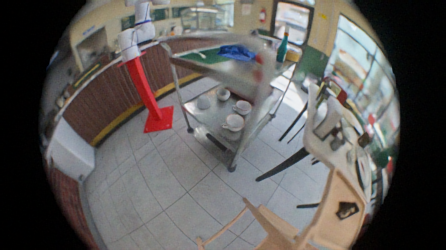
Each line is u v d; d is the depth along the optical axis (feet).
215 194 2.484
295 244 0.230
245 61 1.231
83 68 2.536
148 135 3.618
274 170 1.750
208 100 2.155
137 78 2.422
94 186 1.645
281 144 3.500
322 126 0.756
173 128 3.881
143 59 3.059
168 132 3.754
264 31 6.092
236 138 1.763
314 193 2.127
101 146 2.960
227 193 2.507
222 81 0.939
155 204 2.091
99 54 5.492
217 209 2.205
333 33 2.054
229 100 2.405
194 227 1.814
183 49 4.160
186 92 5.428
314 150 0.757
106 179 2.104
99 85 2.001
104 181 2.015
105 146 3.010
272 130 3.914
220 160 2.574
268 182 2.659
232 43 0.491
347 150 0.669
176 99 5.040
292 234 0.923
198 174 2.843
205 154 3.266
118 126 3.661
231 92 2.507
